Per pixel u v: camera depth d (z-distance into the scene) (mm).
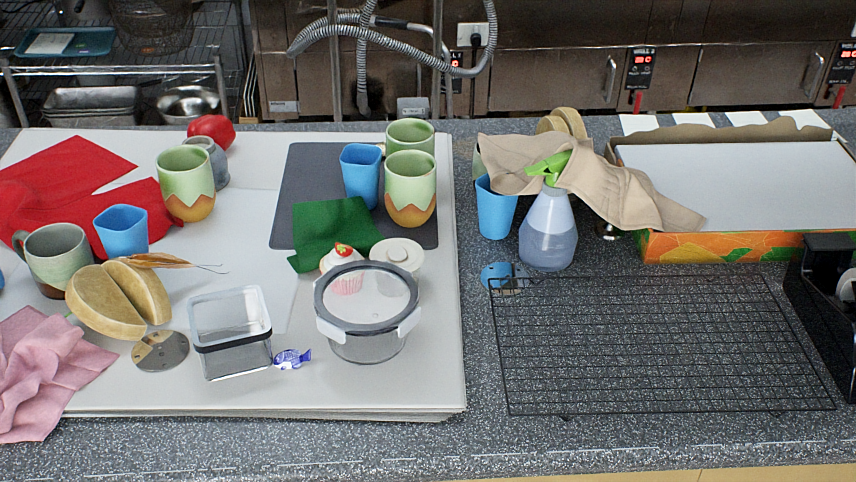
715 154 1488
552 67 2725
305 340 1150
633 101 2826
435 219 1371
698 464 1045
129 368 1106
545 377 1125
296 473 1007
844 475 1127
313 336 1156
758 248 1306
